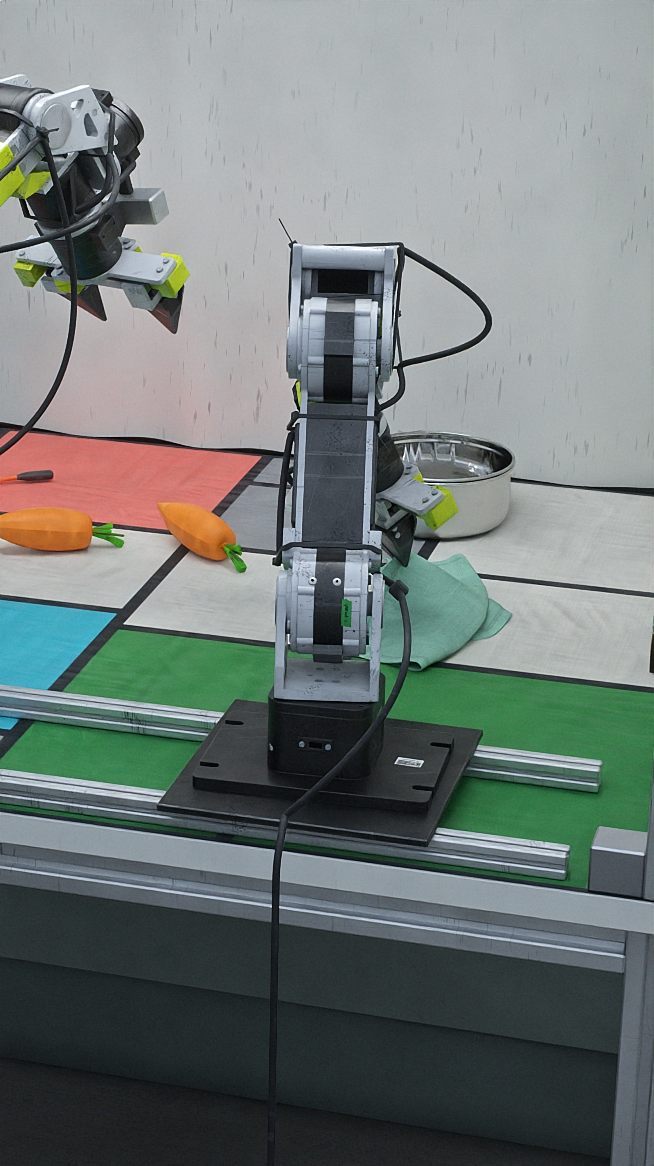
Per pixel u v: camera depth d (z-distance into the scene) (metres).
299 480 1.946
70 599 2.359
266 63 2.641
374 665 1.911
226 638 2.280
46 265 2.257
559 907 1.854
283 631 1.914
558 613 2.355
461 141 2.621
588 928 1.865
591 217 2.601
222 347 2.752
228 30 2.639
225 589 2.392
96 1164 2.993
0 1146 3.023
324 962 3.022
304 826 1.879
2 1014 3.185
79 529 2.460
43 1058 3.192
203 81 2.656
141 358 2.790
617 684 2.203
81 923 3.093
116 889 1.954
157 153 2.701
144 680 2.187
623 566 2.474
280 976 3.045
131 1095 3.132
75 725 2.095
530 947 1.882
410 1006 3.012
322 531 1.937
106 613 2.329
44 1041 3.183
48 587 2.386
